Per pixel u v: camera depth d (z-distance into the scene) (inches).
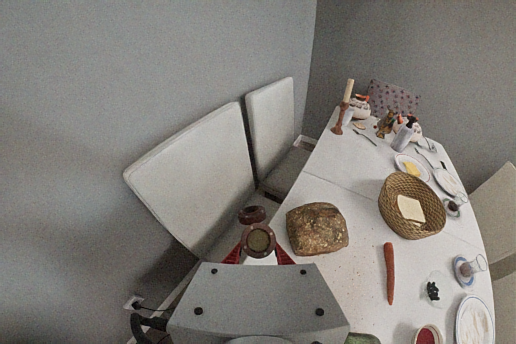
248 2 19.99
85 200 12.13
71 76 7.87
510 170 11.59
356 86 52.29
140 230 19.84
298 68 48.05
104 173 13.50
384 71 47.21
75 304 11.16
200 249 24.06
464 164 41.49
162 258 25.61
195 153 18.78
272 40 30.10
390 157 25.79
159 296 27.56
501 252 9.20
